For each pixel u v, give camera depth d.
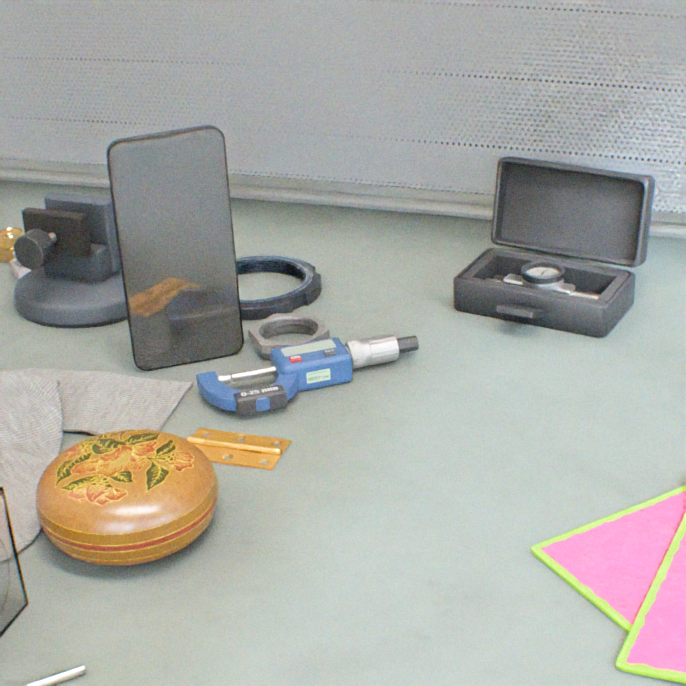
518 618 0.697
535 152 1.113
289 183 1.257
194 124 1.215
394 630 0.695
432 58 1.107
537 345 0.966
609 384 0.910
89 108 1.296
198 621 0.709
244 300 1.028
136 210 0.905
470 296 1.008
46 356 0.991
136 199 0.902
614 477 0.810
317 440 0.867
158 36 1.186
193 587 0.736
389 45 1.128
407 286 1.065
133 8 1.181
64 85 1.258
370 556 0.753
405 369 0.945
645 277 1.058
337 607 0.714
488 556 0.747
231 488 0.822
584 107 1.080
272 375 0.947
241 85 1.180
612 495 0.793
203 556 0.761
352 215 1.203
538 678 0.655
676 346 0.953
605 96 1.070
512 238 1.067
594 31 1.060
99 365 0.974
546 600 0.709
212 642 0.693
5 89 1.269
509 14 1.066
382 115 1.147
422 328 0.999
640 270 1.070
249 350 0.982
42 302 1.031
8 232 1.164
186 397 0.926
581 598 0.709
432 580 0.731
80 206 1.038
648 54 1.041
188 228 0.922
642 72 1.092
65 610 0.722
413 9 1.093
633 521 0.764
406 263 1.104
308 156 1.189
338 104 1.156
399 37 1.121
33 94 1.260
